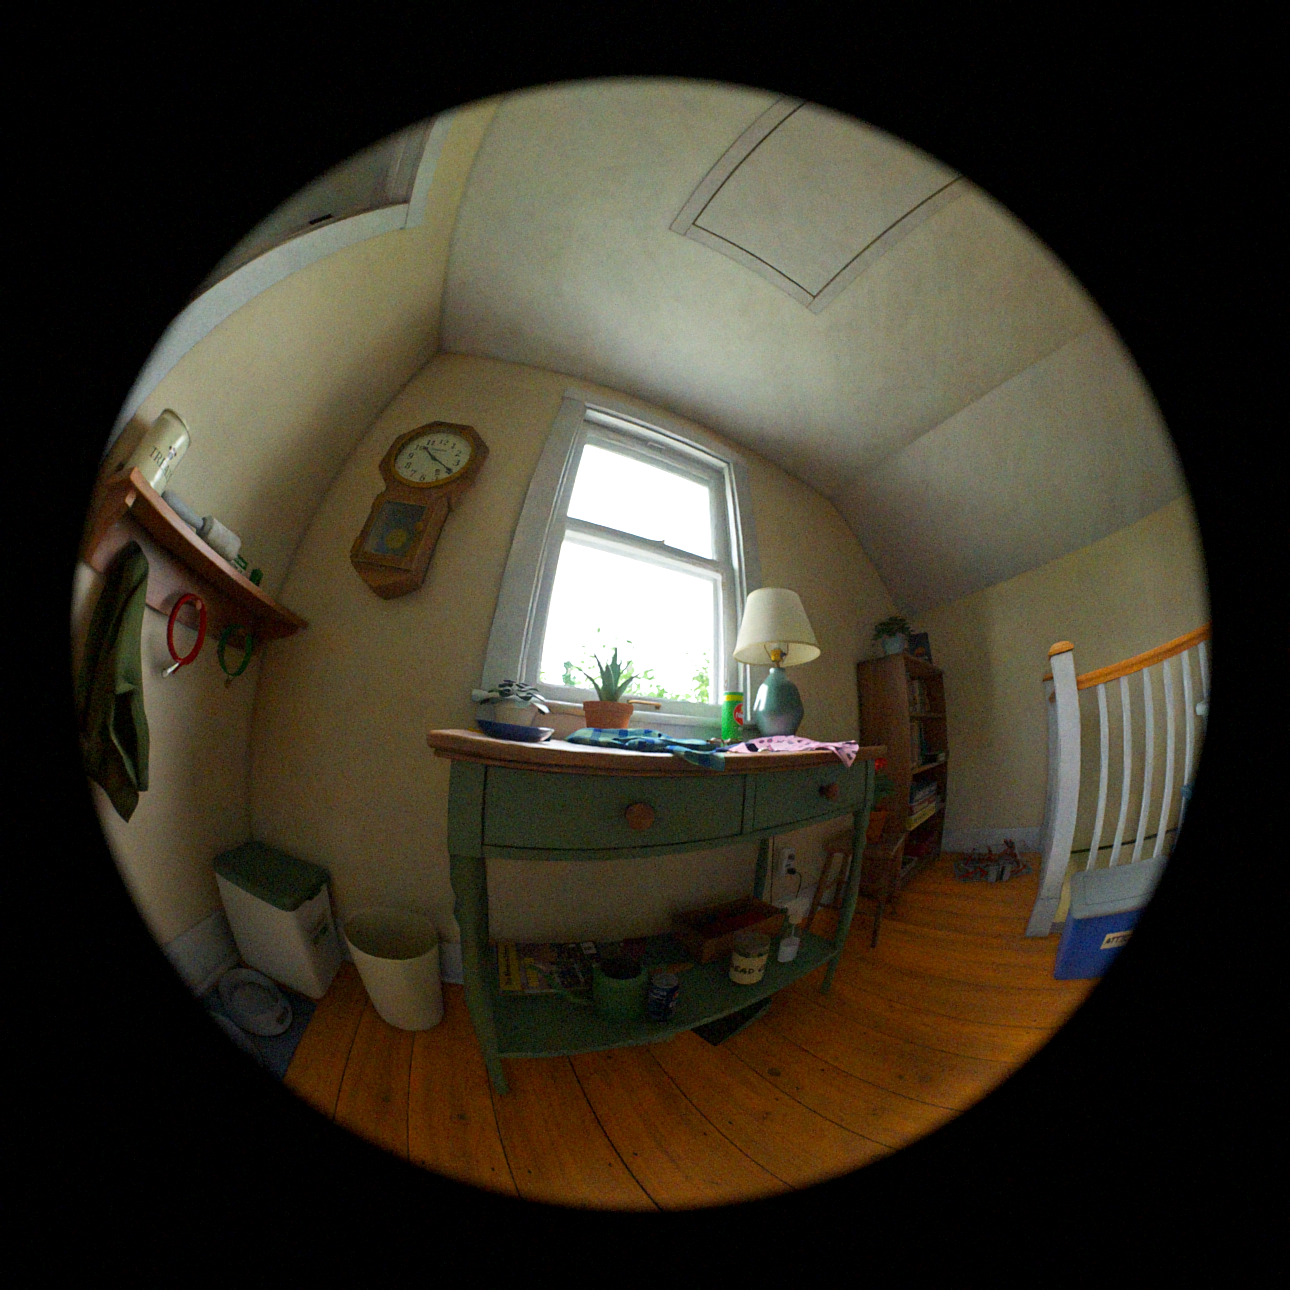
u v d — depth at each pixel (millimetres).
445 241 386
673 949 645
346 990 235
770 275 624
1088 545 537
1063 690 426
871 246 325
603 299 824
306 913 279
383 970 274
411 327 637
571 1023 327
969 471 1044
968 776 1251
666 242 555
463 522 862
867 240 308
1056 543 754
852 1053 197
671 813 448
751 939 530
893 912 784
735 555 1302
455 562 828
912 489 1399
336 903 425
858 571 1770
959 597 1521
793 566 1444
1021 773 900
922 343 648
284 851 395
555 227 467
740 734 917
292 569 588
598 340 1027
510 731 419
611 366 1168
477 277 625
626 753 420
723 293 758
